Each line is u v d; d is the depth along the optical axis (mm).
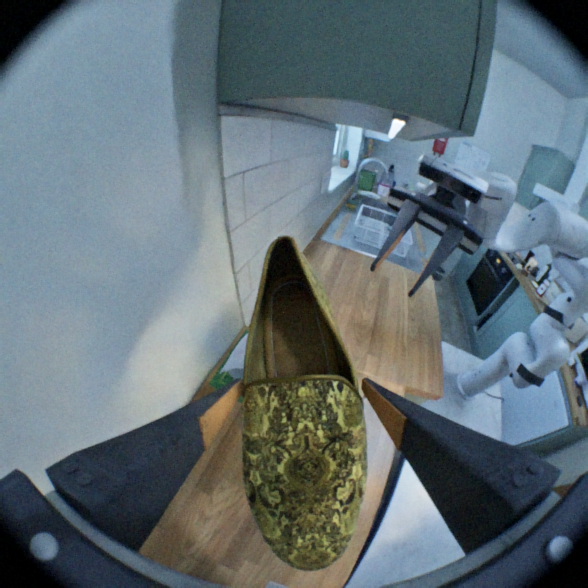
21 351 65
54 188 71
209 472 283
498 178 174
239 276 427
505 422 711
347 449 98
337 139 1354
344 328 568
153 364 258
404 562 169
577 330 462
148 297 223
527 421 539
